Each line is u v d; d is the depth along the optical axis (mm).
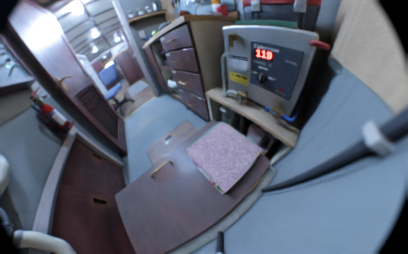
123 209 292
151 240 205
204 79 592
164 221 262
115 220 304
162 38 533
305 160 141
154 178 388
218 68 606
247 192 286
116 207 391
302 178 100
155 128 1109
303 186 94
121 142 941
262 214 151
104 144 717
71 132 334
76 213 140
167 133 1020
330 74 122
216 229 235
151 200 323
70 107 386
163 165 385
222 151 381
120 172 759
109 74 1284
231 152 370
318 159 93
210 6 443
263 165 331
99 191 370
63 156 216
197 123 1023
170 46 546
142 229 235
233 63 385
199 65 519
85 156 417
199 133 496
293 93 244
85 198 233
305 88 399
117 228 270
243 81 414
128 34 733
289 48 151
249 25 203
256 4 181
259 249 61
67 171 221
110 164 680
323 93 159
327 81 140
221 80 689
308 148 155
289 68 190
